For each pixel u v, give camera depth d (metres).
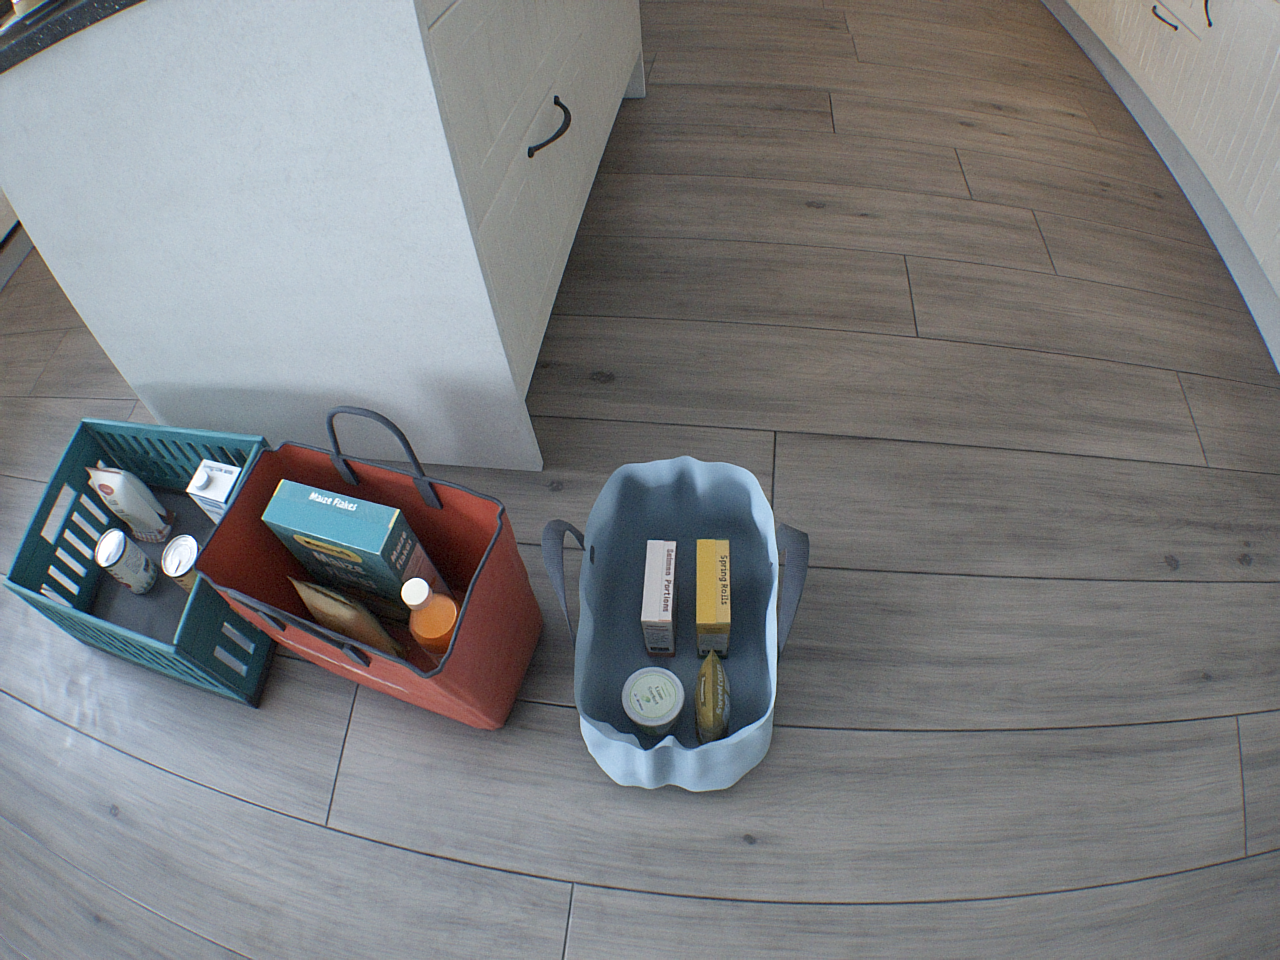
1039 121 1.847
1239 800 0.814
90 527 1.178
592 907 0.833
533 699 0.998
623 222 1.566
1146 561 1.063
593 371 1.325
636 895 0.842
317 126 0.684
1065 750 0.907
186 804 0.887
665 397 1.286
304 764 0.938
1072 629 1.010
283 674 1.017
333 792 0.916
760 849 0.870
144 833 0.851
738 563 1.085
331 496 0.857
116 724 0.953
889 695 0.979
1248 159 1.249
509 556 0.850
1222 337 1.349
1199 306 1.404
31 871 0.773
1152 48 1.613
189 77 0.615
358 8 0.566
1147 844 0.807
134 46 0.567
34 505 1.215
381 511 0.842
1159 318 1.379
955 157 1.708
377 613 1.025
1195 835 0.799
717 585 0.931
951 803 0.884
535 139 0.999
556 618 1.066
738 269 1.464
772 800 0.907
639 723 0.888
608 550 1.018
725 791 0.917
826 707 0.975
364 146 0.708
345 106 0.664
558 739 0.965
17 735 0.918
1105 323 1.368
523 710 0.989
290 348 1.006
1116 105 1.961
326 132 0.691
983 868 0.827
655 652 1.005
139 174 0.726
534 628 1.002
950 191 1.618
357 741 0.961
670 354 1.341
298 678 1.014
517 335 1.024
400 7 0.568
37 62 0.552
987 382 1.283
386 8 0.568
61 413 1.365
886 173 1.658
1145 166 1.741
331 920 0.808
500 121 0.848
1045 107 1.904
